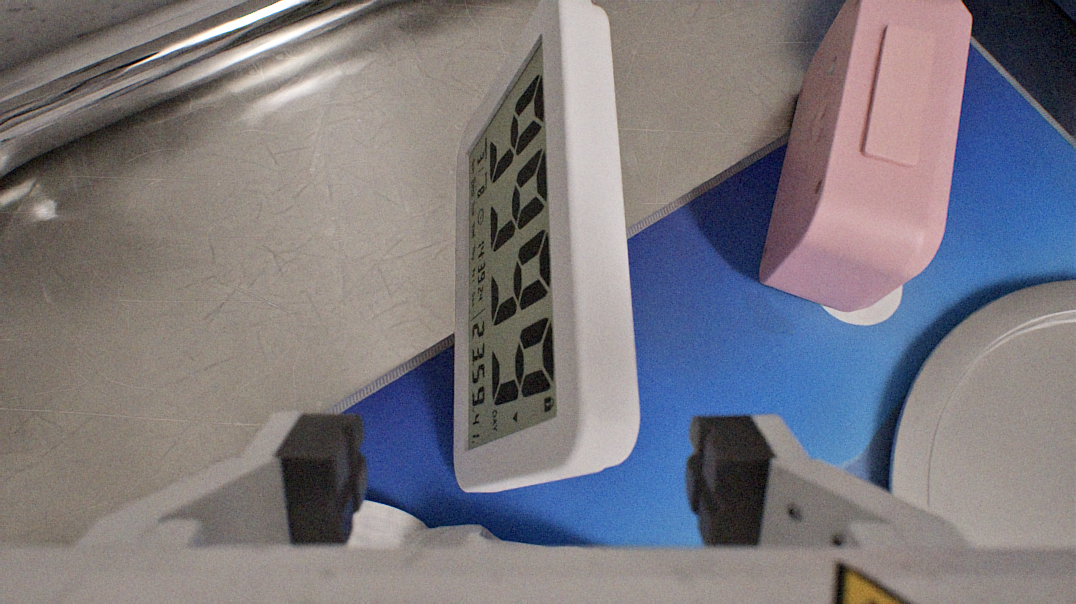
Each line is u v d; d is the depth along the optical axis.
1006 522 0.287
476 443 0.260
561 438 0.188
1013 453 0.297
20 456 0.277
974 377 0.307
